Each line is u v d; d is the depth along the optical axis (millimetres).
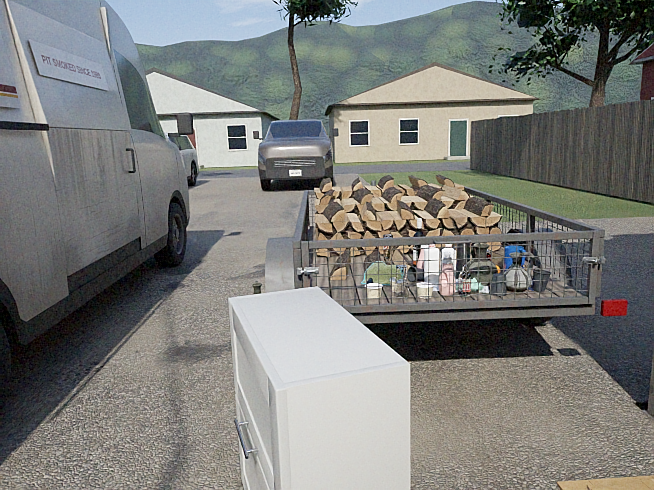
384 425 1286
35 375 3031
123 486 2016
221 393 2737
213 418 2491
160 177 4981
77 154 3264
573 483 1931
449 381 2785
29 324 2685
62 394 2786
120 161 3975
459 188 4352
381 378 1259
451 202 3922
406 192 4344
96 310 4199
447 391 2677
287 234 7310
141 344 3449
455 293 2631
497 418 2407
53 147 2970
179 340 3497
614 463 2054
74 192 3203
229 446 2257
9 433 2420
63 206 3058
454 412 2472
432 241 2382
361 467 1286
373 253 3287
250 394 1604
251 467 1747
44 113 2906
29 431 2432
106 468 2132
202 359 3176
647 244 5910
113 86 4052
